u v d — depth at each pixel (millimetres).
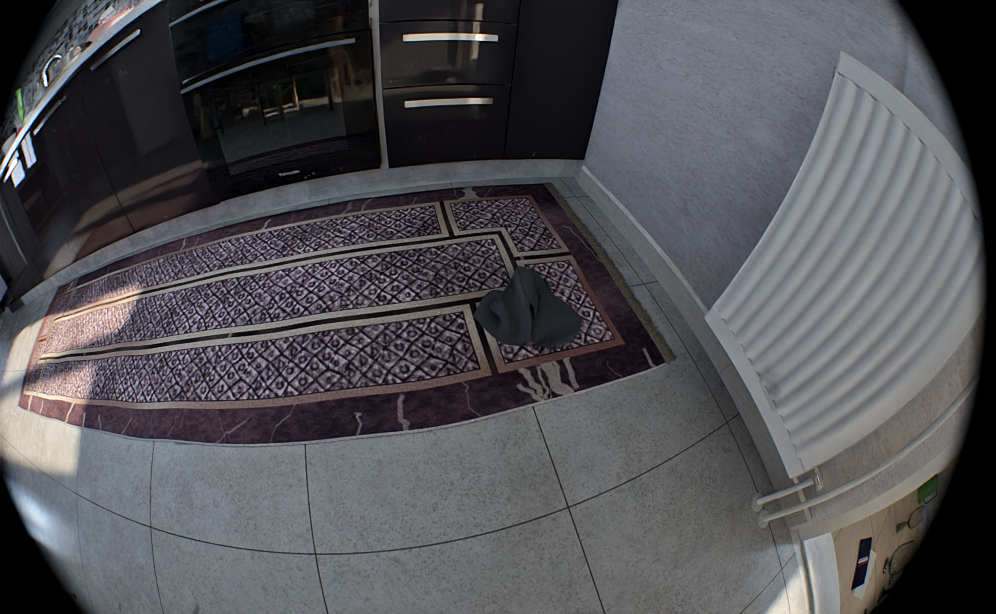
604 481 484
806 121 302
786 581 232
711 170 588
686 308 744
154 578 182
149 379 491
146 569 185
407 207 993
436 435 537
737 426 539
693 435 536
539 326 693
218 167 714
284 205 988
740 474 458
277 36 522
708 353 673
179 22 322
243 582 280
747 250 533
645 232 870
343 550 375
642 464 502
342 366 608
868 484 157
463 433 544
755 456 480
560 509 452
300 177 851
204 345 590
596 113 978
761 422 491
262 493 411
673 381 627
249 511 381
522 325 693
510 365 639
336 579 336
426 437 533
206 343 595
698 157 617
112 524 203
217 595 236
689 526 403
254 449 465
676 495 452
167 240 858
